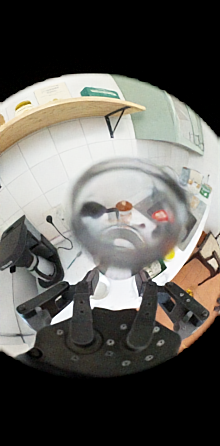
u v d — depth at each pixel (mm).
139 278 82
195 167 643
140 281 77
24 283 397
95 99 88
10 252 225
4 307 163
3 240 294
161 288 57
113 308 304
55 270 466
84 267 483
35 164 311
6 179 275
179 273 850
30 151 259
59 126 232
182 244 378
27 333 148
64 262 532
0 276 257
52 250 520
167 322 457
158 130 212
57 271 462
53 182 406
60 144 299
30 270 344
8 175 270
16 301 254
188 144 183
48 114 116
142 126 266
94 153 388
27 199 393
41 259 405
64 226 608
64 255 567
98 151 387
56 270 468
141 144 417
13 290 286
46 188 409
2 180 265
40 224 517
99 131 308
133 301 302
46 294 59
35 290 447
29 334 151
